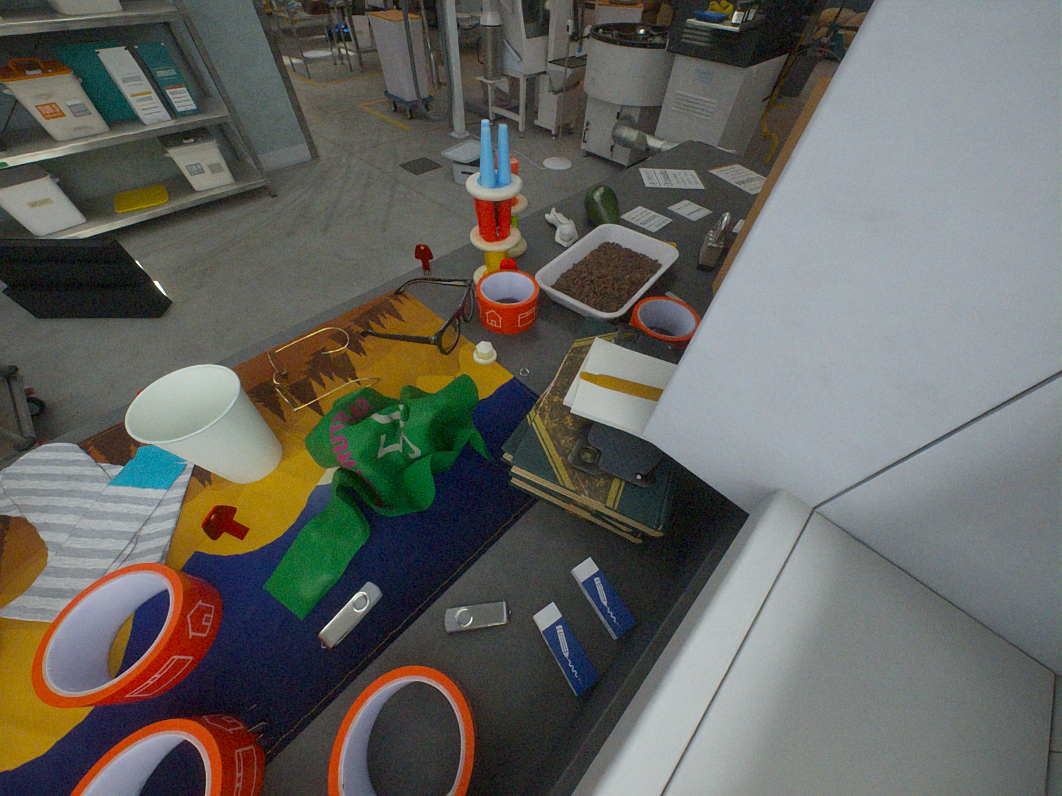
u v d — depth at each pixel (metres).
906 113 0.122
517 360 0.524
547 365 0.520
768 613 0.199
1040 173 0.111
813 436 0.208
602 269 0.637
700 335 0.224
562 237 0.694
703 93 2.358
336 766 0.237
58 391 1.585
